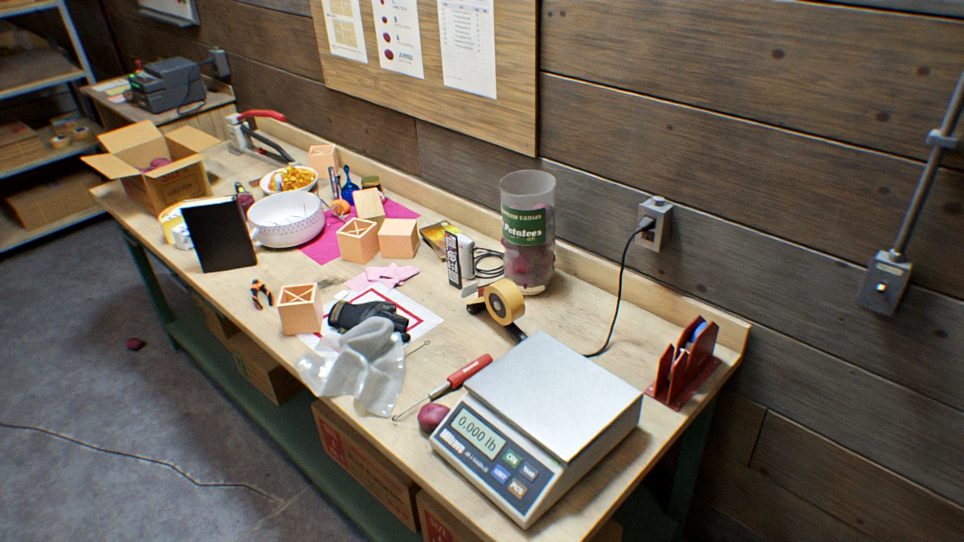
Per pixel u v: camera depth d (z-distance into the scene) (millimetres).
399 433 1389
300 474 2368
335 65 2242
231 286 1891
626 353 1564
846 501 1536
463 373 1493
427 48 1852
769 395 1561
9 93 3376
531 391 1308
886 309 1204
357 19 2027
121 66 4135
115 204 2383
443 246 1947
